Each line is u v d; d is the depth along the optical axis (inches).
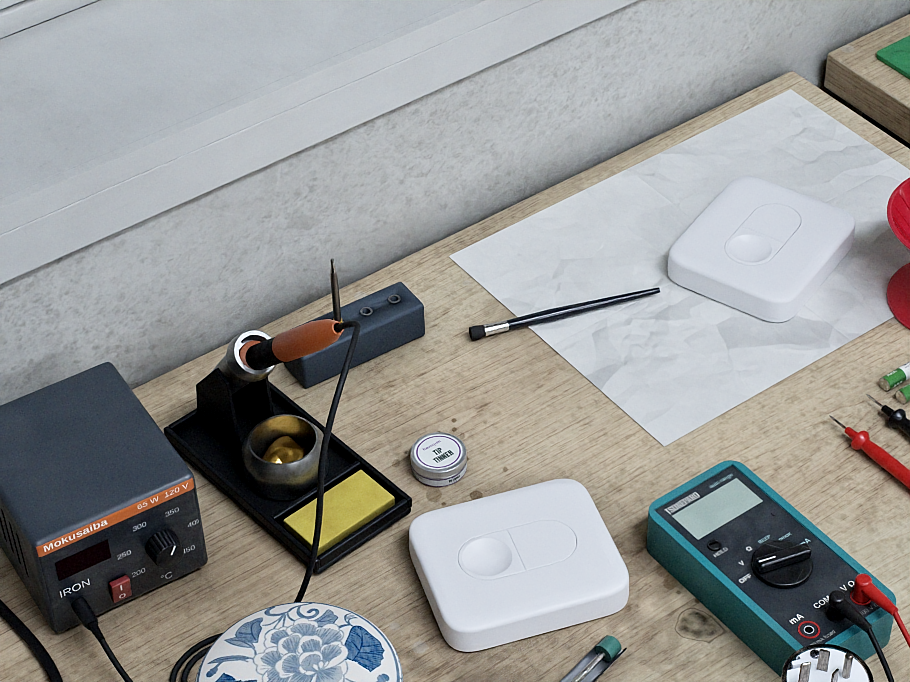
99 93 55.44
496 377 58.24
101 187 53.54
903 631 49.18
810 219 61.44
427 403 57.54
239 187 57.00
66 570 50.28
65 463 51.21
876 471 55.16
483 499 53.50
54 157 53.40
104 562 50.88
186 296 58.12
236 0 58.61
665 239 62.47
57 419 52.37
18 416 52.49
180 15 58.12
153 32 57.53
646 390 57.65
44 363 56.26
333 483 54.62
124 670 50.10
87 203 53.56
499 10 58.83
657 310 60.10
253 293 59.71
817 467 55.32
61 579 50.37
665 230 62.78
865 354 58.53
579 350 58.93
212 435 56.36
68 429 52.09
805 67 69.88
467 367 58.58
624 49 63.64
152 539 51.21
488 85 60.81
